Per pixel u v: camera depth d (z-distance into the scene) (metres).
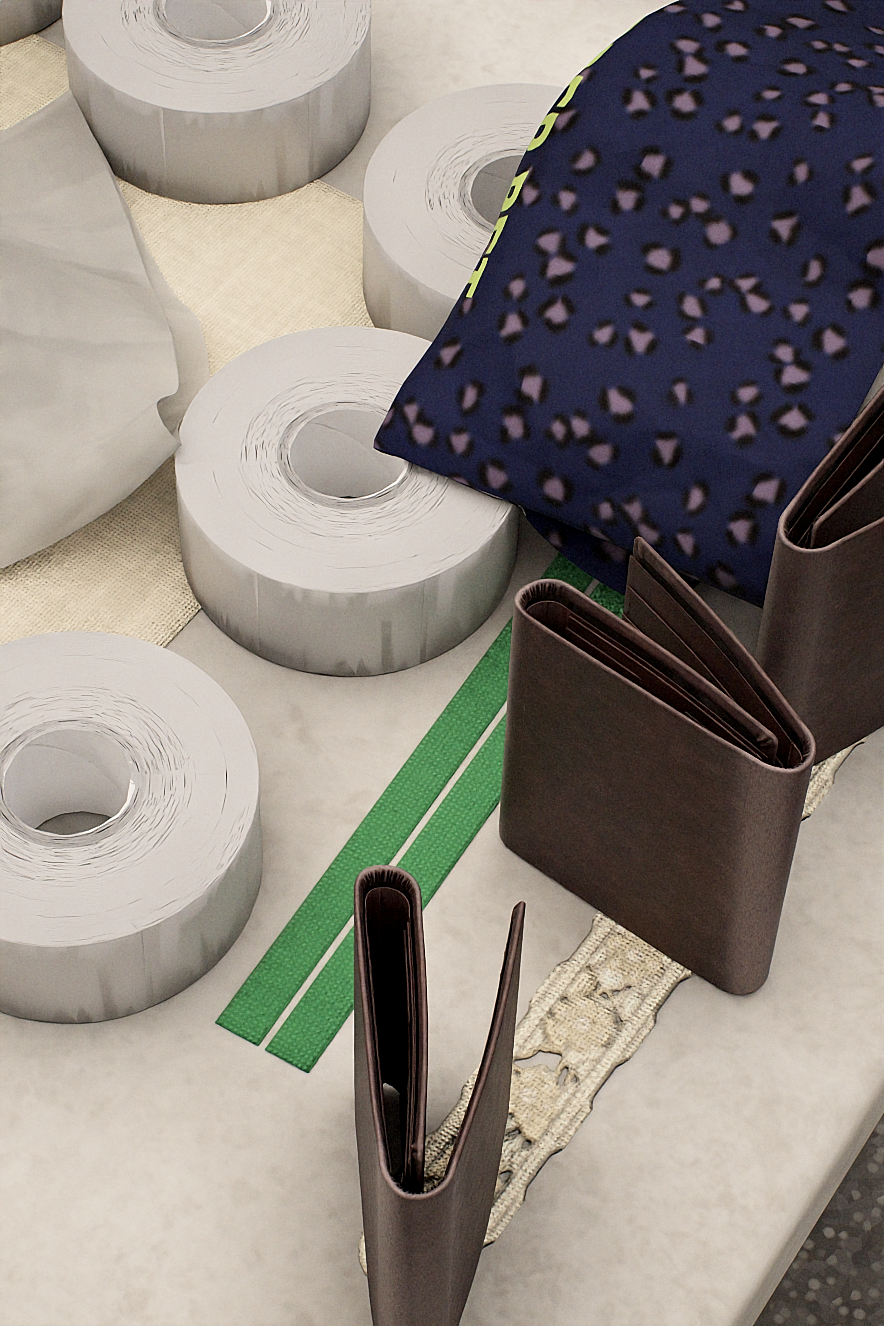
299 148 0.915
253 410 0.823
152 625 0.825
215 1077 0.742
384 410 0.824
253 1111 0.737
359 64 0.917
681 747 0.693
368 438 0.832
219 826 0.741
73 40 0.910
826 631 0.747
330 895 0.774
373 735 0.806
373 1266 0.674
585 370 0.785
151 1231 0.717
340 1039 0.750
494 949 0.766
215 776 0.750
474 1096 0.626
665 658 0.697
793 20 0.837
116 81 0.900
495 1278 0.712
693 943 0.751
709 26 0.828
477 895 0.776
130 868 0.733
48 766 0.768
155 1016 0.752
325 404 0.825
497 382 0.795
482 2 0.983
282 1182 0.726
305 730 0.806
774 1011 0.757
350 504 0.804
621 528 0.784
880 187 0.776
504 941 0.768
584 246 0.797
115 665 0.770
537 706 0.725
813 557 0.717
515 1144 0.732
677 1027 0.754
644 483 0.777
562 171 0.805
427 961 0.764
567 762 0.733
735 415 0.771
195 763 0.752
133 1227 0.718
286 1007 0.755
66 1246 0.714
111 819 0.741
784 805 0.688
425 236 0.864
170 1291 0.708
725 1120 0.738
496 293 0.801
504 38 0.973
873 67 0.817
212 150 0.905
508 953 0.648
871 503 0.742
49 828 0.786
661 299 0.789
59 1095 0.738
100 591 0.832
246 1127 0.734
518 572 0.840
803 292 0.784
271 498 0.804
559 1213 0.722
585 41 0.973
